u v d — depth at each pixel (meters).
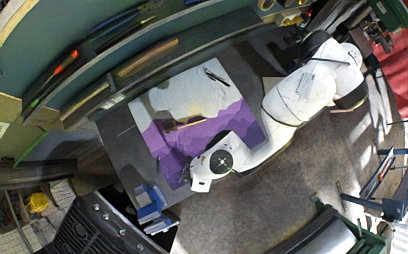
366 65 1.949
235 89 0.922
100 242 0.755
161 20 0.376
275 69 0.945
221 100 0.913
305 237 1.130
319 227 1.130
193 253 1.580
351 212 1.628
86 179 1.678
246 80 0.932
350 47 0.299
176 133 0.885
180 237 1.608
